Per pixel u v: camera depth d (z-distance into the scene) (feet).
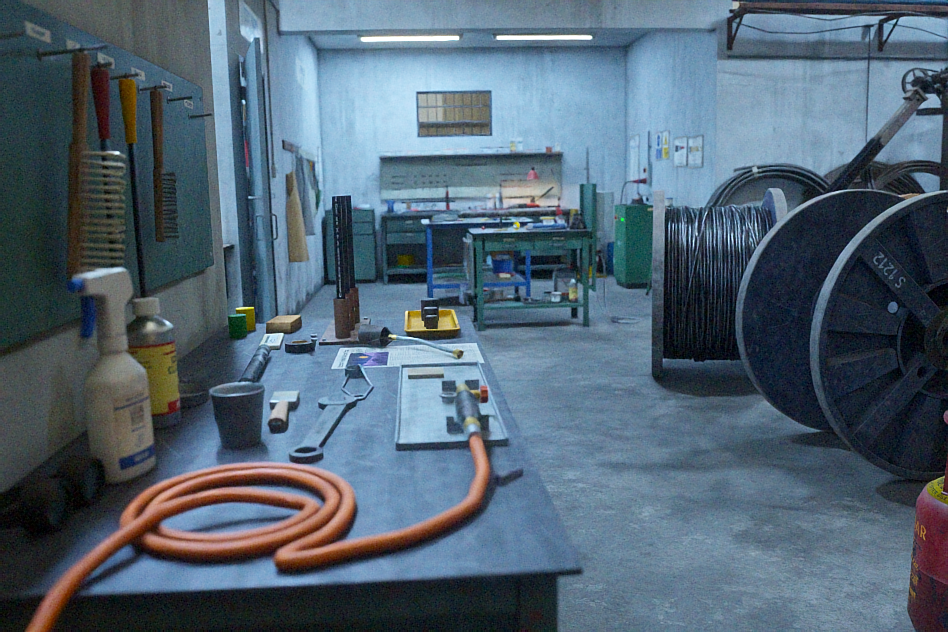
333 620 2.438
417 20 24.362
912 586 6.629
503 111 35.745
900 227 10.218
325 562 2.477
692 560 8.633
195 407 4.378
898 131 26.110
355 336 6.255
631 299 28.323
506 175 36.091
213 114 6.936
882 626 7.194
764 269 12.210
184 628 2.405
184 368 5.367
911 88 24.142
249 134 18.199
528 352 19.717
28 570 2.476
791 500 10.176
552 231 22.475
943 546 6.229
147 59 5.182
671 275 15.304
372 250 34.549
